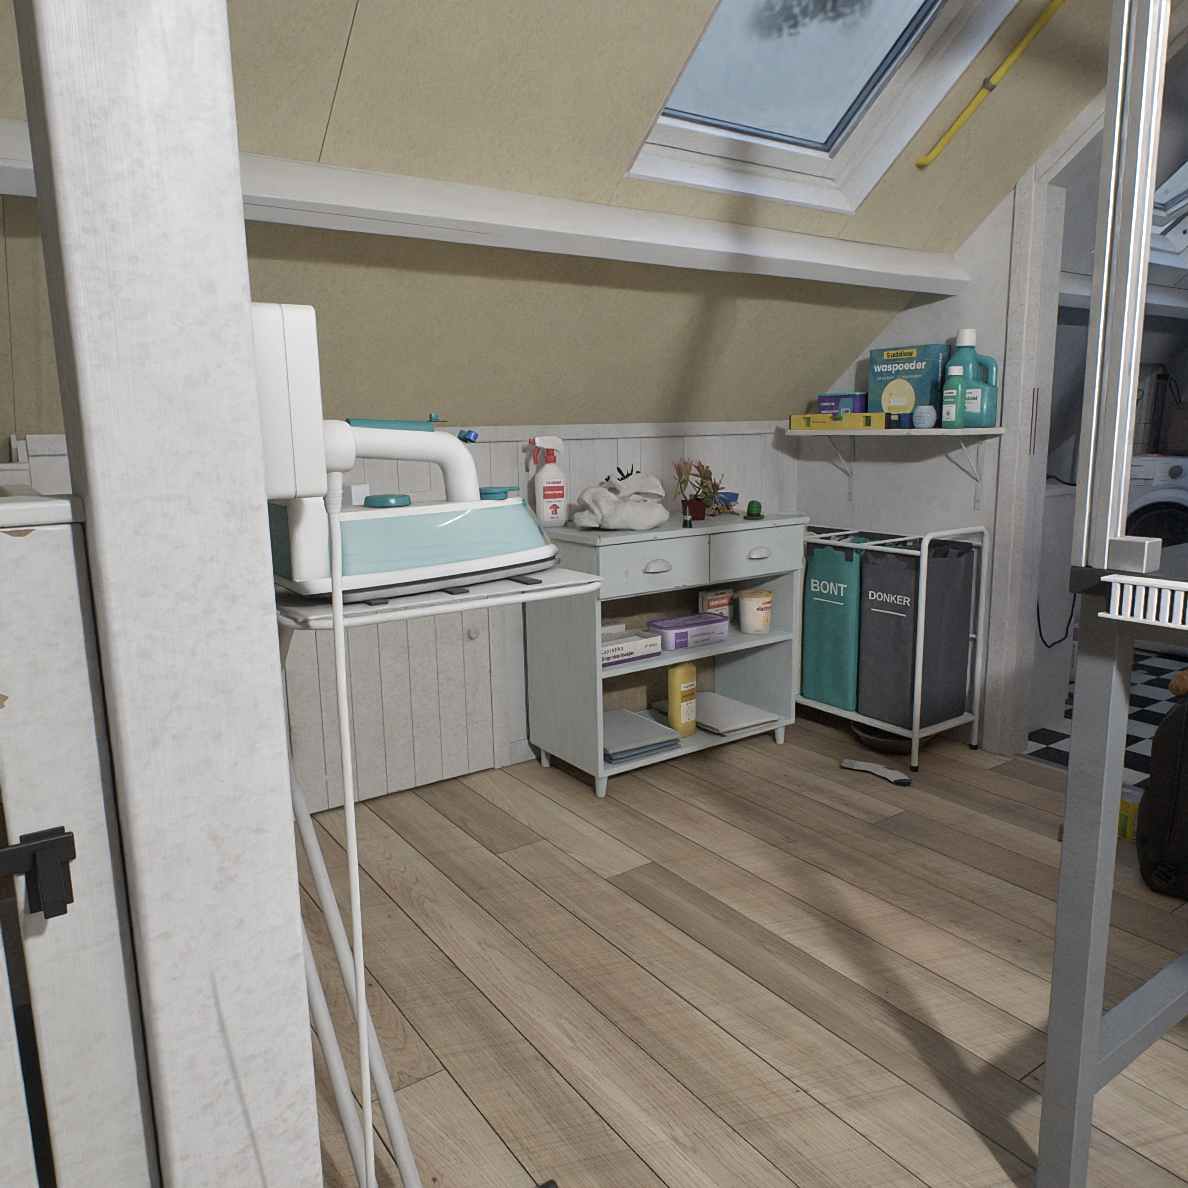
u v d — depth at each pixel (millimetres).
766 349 2842
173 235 527
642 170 2029
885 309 2906
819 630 2994
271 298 1925
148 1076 635
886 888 2044
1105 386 1012
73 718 568
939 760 2800
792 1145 1325
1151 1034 1251
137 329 523
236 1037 614
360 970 717
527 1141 1342
